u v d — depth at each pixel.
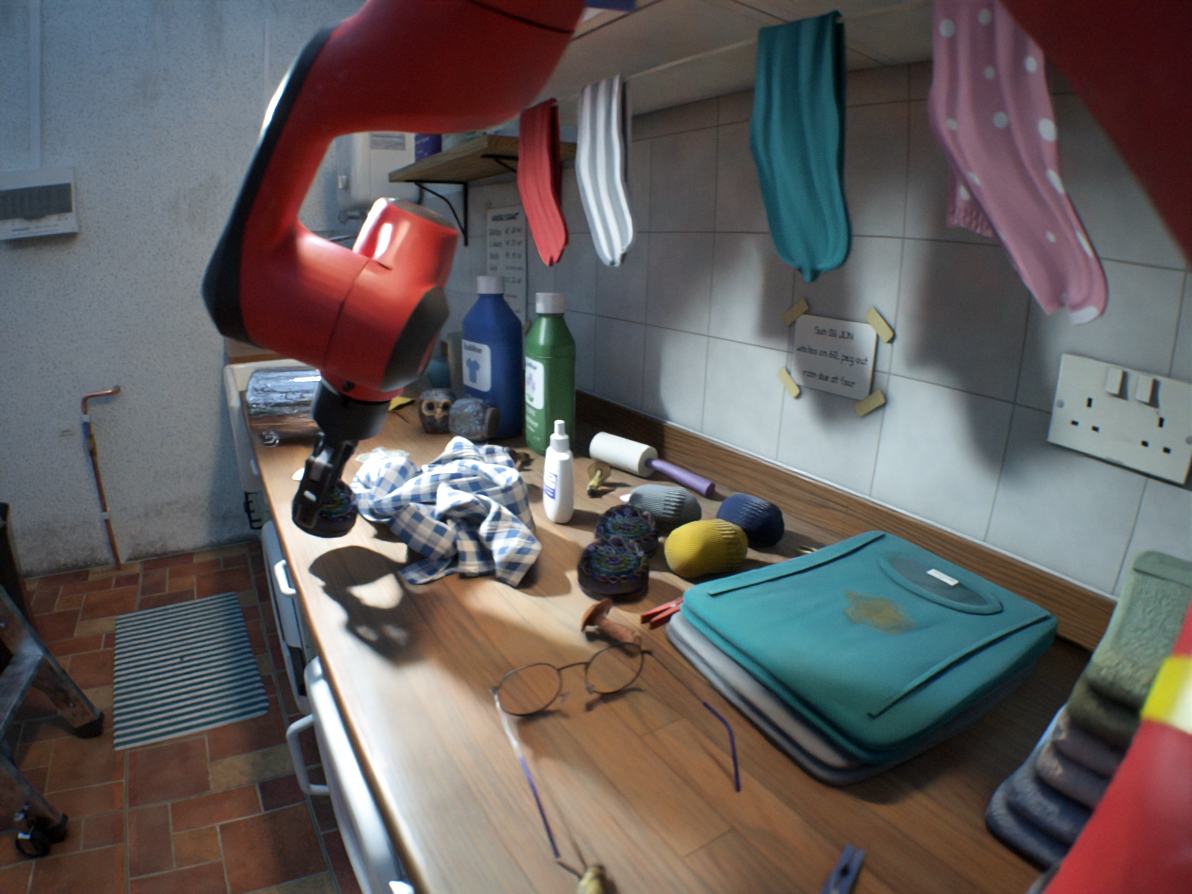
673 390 1.008
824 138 0.417
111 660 1.789
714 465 0.932
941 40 0.319
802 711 0.406
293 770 1.450
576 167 0.699
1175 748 0.109
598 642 0.548
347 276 0.440
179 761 1.424
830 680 0.410
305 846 1.226
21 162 1.848
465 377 1.159
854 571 0.560
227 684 1.740
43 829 1.072
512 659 0.523
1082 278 0.281
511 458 0.877
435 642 0.544
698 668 0.501
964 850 0.304
